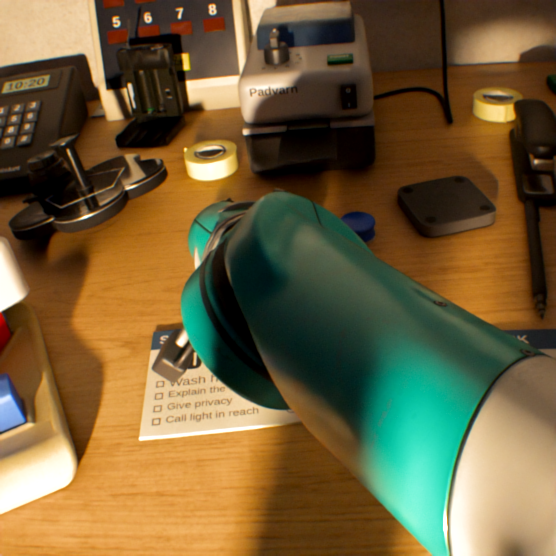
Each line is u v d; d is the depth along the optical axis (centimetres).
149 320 49.0
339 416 18.7
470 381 15.9
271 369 22.0
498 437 14.4
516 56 84.6
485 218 53.8
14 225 56.7
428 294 20.3
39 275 55.2
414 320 18.6
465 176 61.4
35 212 58.2
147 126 77.7
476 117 71.5
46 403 40.7
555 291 47.0
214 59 77.4
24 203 62.1
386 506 17.8
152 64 71.6
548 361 16.4
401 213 57.3
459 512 14.5
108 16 76.0
